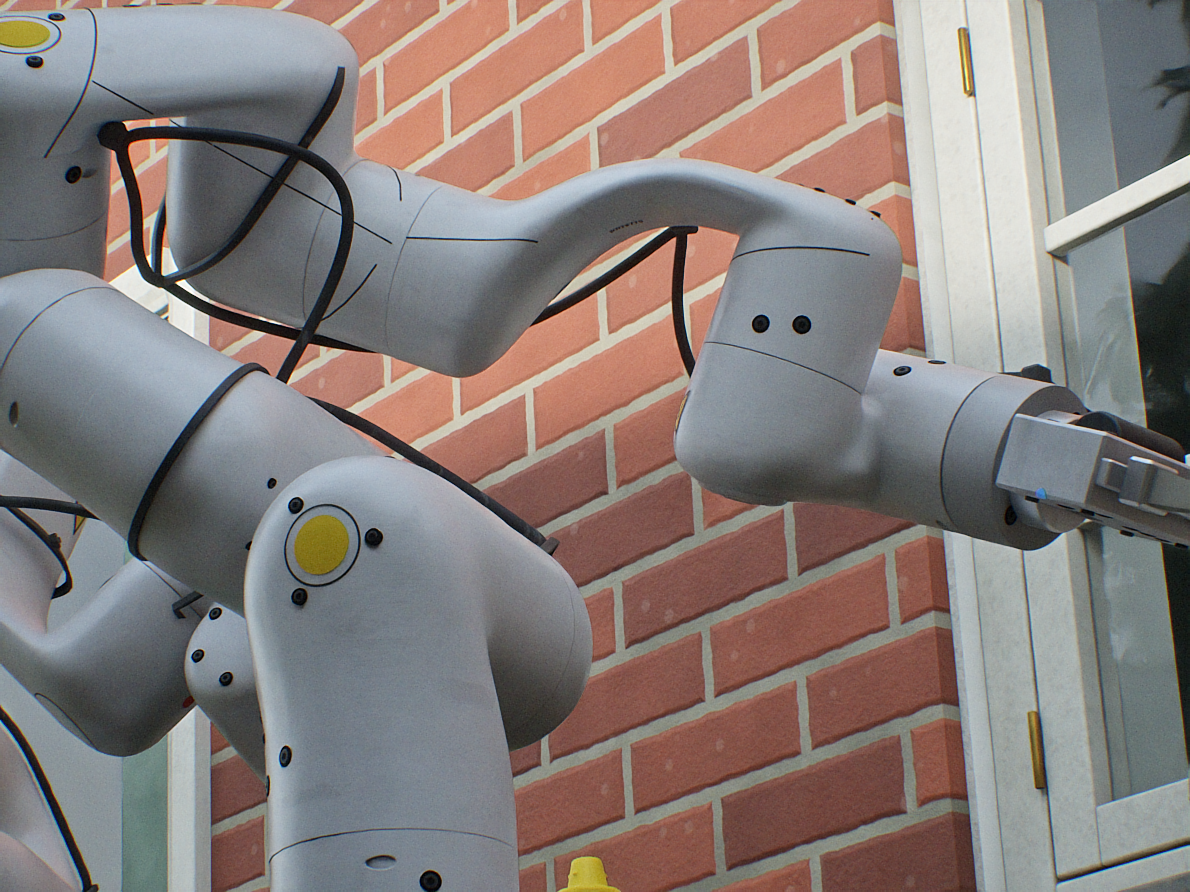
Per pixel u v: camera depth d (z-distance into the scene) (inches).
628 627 108.30
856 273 54.27
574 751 109.35
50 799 72.45
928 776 95.27
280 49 54.98
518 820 111.13
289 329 58.40
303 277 56.12
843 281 54.19
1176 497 51.66
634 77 114.30
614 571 109.54
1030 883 93.25
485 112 121.63
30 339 51.45
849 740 98.36
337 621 46.85
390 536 47.00
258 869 123.95
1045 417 54.50
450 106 123.69
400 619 46.74
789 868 99.40
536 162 118.21
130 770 133.41
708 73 110.83
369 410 124.05
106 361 50.78
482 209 55.92
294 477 50.39
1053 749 93.57
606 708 108.40
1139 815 90.40
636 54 114.48
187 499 49.49
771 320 54.15
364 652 46.65
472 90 122.66
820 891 98.06
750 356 54.15
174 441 49.65
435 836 45.86
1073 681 93.46
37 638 60.51
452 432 119.15
